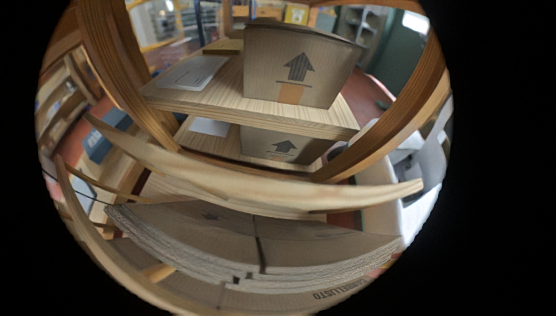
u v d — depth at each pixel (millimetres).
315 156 379
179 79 320
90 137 336
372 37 1357
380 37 1146
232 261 72
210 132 560
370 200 59
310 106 256
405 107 104
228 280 56
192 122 612
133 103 269
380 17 969
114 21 193
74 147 514
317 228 204
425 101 60
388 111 145
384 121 154
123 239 99
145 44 2894
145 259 86
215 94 288
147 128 333
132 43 294
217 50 510
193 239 96
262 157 461
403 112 108
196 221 156
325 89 215
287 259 80
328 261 62
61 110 506
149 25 2659
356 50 143
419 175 171
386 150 153
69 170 77
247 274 66
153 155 92
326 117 235
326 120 229
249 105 259
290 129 261
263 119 257
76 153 483
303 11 1607
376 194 61
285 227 216
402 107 111
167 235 83
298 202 69
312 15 640
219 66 380
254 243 122
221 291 74
